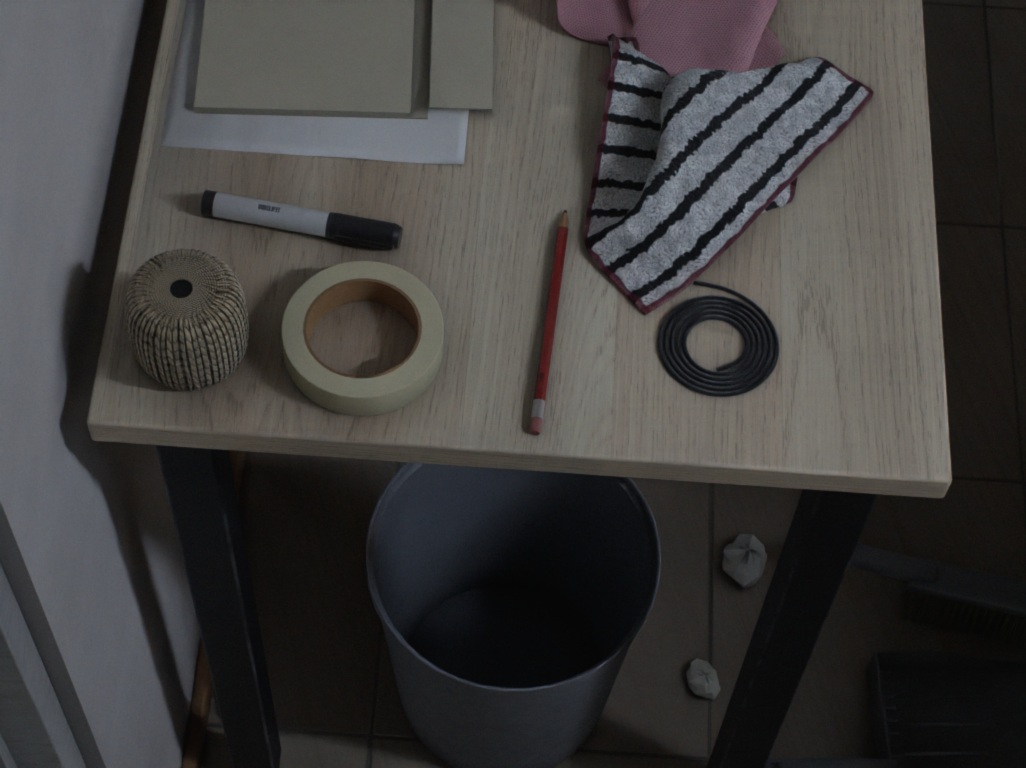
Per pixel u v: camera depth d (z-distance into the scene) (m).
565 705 1.769
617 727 1.981
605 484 1.825
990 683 2.011
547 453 1.268
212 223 1.349
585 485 1.851
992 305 2.248
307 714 1.977
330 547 2.071
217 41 1.420
